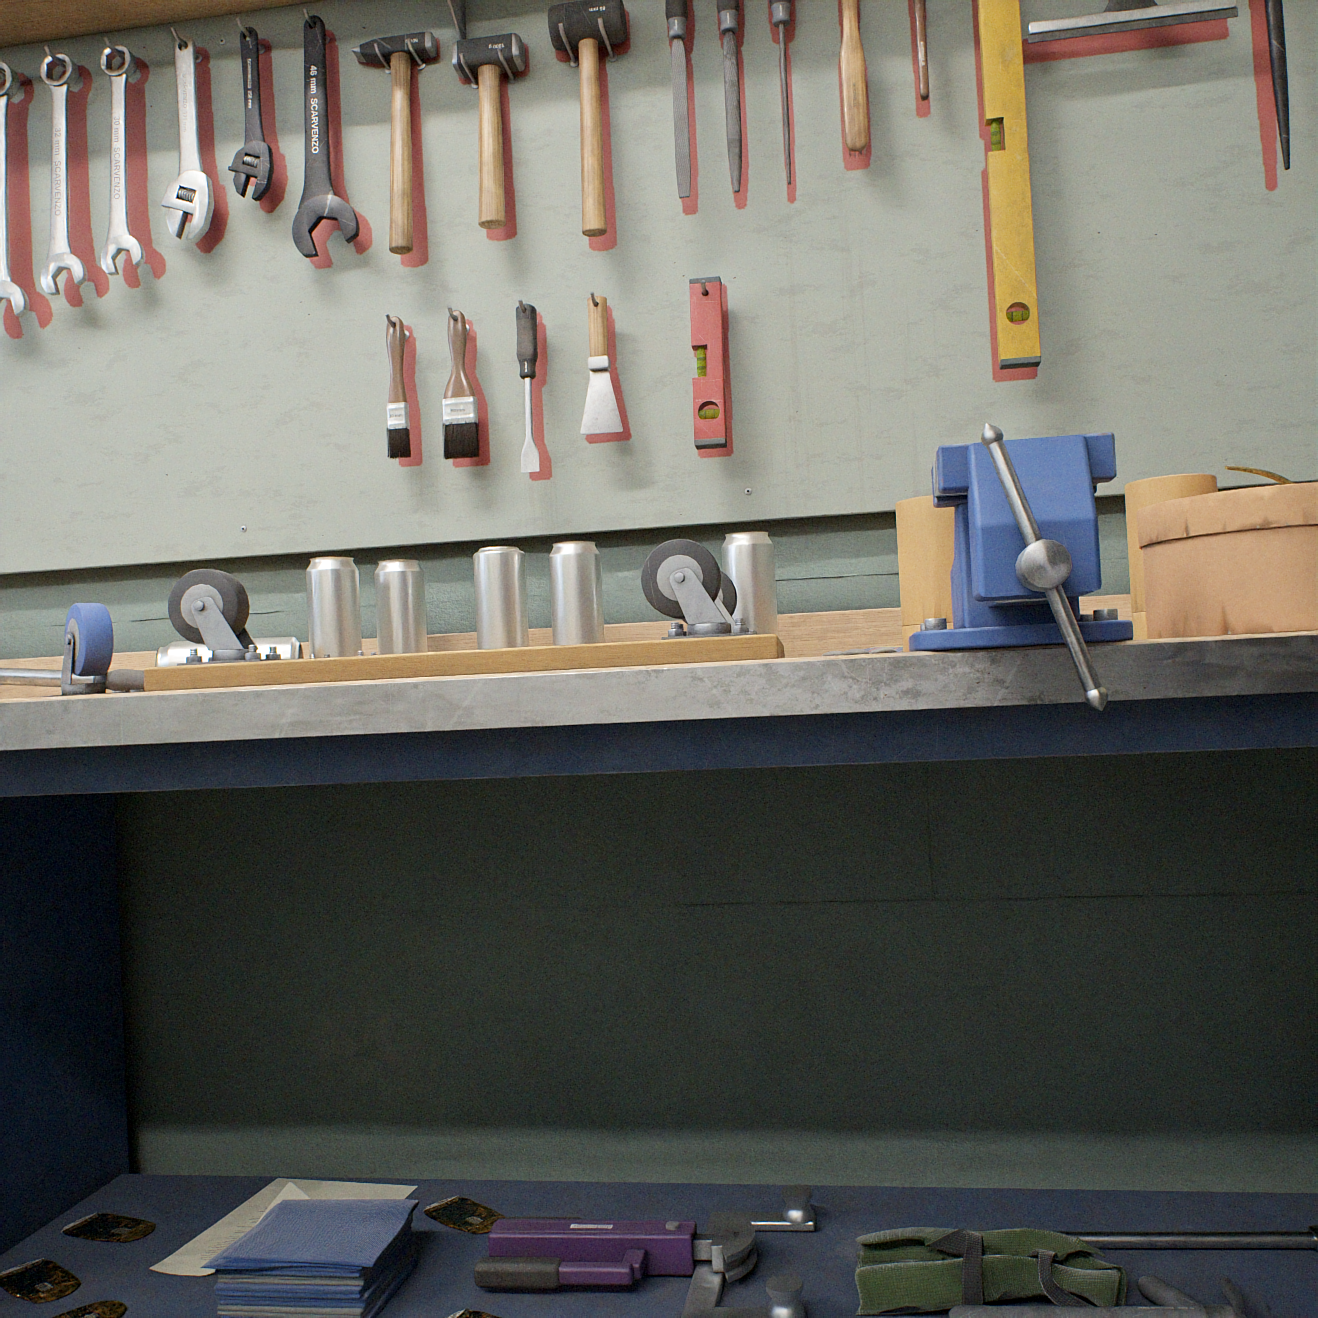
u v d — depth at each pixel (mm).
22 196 1855
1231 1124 1600
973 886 1654
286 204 1786
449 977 1772
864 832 1679
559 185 1721
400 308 1757
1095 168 1605
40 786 1159
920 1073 1664
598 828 1739
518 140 1731
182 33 1816
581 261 1715
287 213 1786
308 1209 1447
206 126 1807
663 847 1724
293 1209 1449
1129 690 943
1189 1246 1386
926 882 1665
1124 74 1600
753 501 1672
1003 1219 1492
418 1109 1777
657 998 1723
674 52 1650
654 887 1725
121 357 1826
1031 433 1614
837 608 1688
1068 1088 1633
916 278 1640
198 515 1803
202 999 1833
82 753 1152
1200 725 993
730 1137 1704
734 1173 1703
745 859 1705
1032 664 955
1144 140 1595
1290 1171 1587
